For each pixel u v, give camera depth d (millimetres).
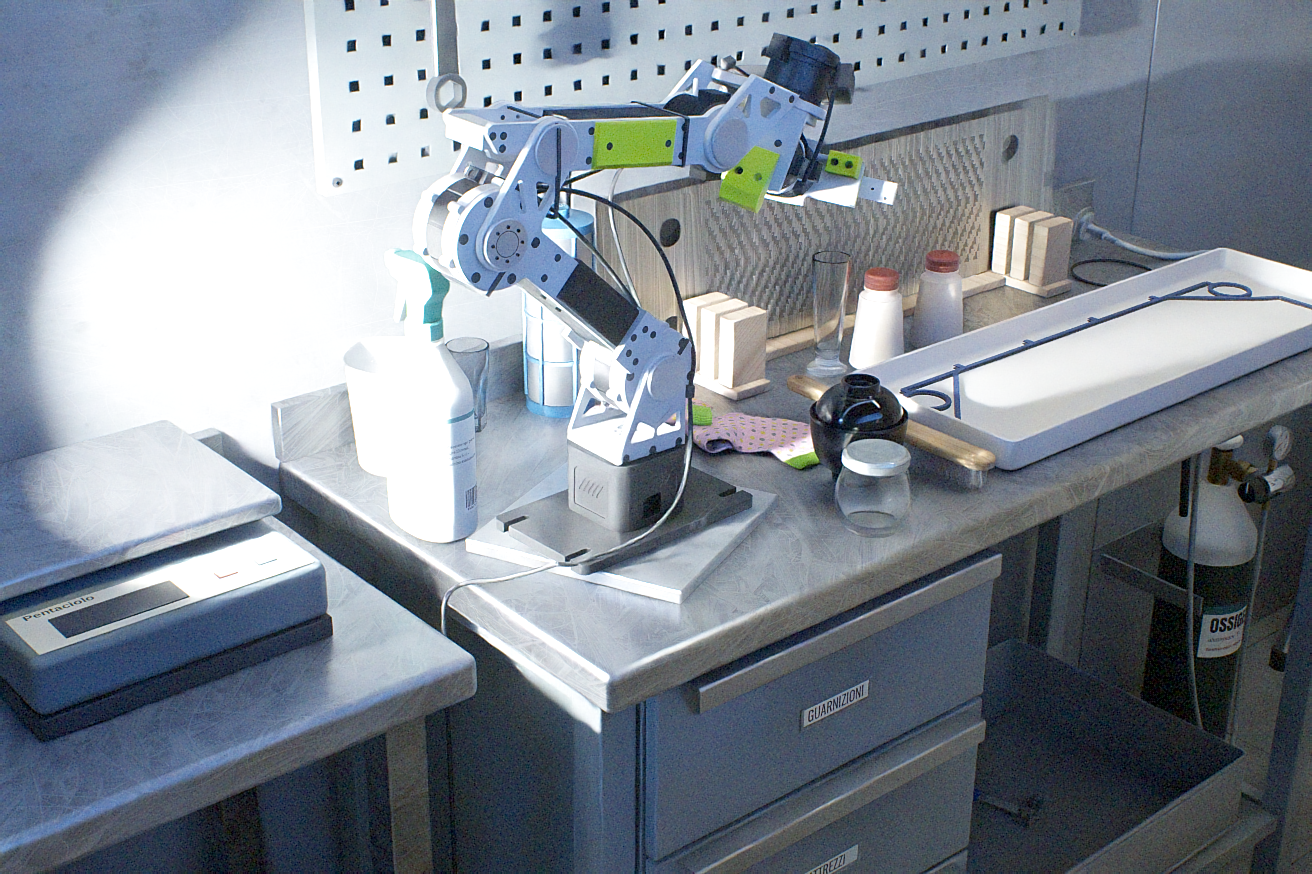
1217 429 1943
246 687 1431
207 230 1696
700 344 1995
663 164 1526
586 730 1546
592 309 1525
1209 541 2767
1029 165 2320
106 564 1435
